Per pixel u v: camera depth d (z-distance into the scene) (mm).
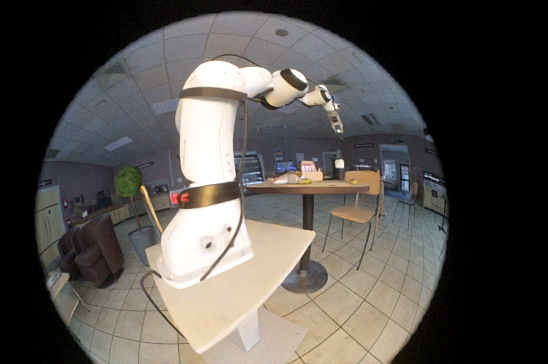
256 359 366
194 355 387
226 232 218
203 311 129
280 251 244
